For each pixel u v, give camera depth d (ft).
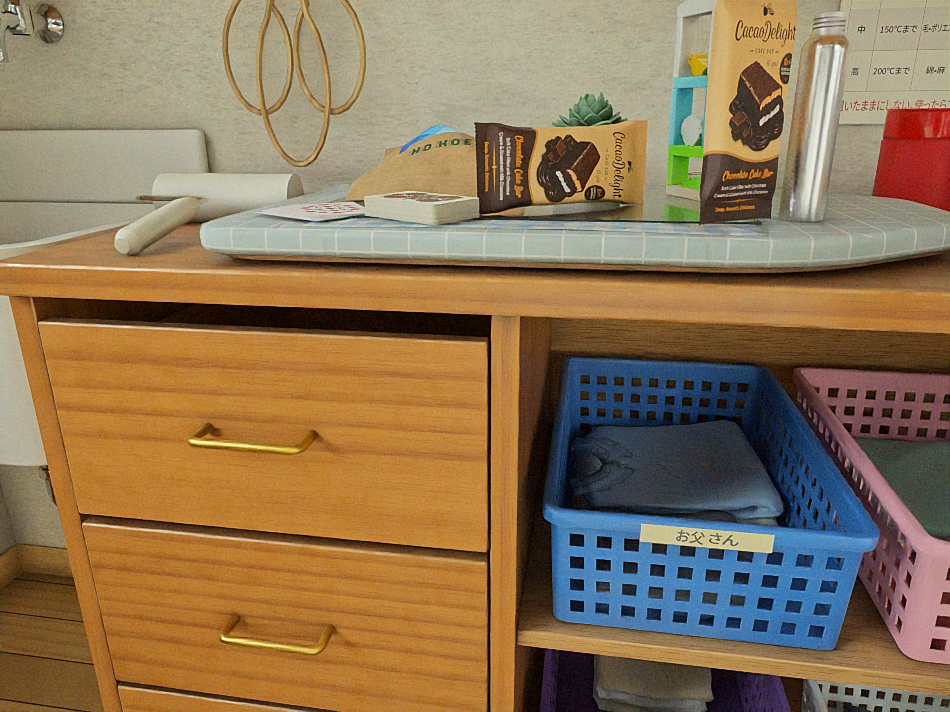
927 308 1.587
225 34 3.142
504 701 2.235
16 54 3.494
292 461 2.065
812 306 1.629
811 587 2.005
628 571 2.214
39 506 4.441
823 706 2.763
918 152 2.405
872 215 1.998
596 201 2.123
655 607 2.123
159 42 3.352
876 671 2.009
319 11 3.181
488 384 1.897
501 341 1.841
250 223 1.940
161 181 2.612
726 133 1.708
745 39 1.649
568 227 1.796
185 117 3.450
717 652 2.083
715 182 1.744
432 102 3.225
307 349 1.936
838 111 1.801
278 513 2.135
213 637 2.349
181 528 2.251
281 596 2.240
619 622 2.167
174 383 2.047
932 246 1.820
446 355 1.870
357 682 2.303
